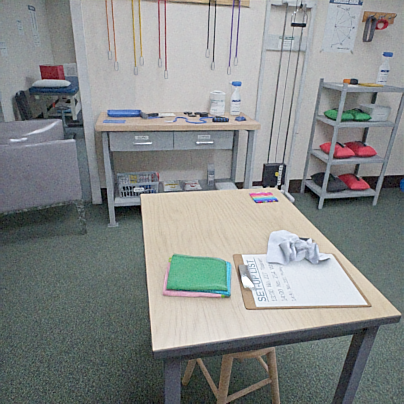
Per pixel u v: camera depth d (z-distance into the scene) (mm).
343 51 2840
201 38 2565
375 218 2919
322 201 2999
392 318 797
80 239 2423
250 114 2906
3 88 4168
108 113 2486
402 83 3086
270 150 3095
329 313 793
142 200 1308
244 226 1155
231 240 1070
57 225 2589
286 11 2497
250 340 724
